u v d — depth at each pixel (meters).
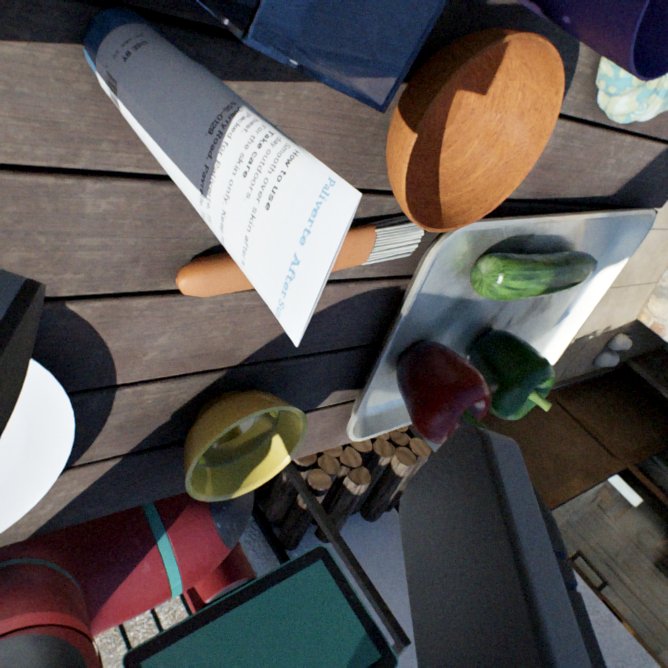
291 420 0.470
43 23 0.232
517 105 0.378
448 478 0.085
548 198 0.537
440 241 0.448
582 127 0.492
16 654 0.287
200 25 0.276
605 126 0.529
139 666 0.617
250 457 0.489
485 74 0.365
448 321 0.582
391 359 0.568
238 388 0.463
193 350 0.405
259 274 0.184
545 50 0.330
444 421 0.523
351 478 1.792
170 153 0.202
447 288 0.538
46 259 0.299
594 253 0.671
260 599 0.681
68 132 0.264
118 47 0.220
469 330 0.621
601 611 2.223
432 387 0.527
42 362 0.340
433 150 0.391
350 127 0.353
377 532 2.118
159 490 0.495
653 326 3.473
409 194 0.376
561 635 0.063
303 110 0.326
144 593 0.596
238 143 0.179
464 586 0.074
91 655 0.312
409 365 0.551
